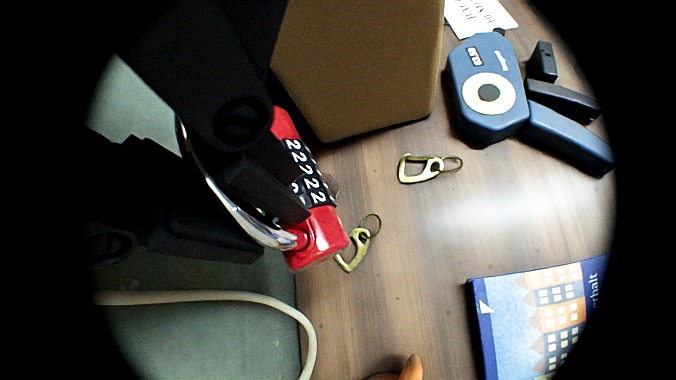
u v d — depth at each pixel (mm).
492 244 251
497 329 209
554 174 251
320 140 327
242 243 64
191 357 137
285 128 114
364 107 277
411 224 279
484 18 329
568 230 232
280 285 266
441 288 252
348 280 279
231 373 165
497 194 263
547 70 248
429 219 275
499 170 269
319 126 294
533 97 263
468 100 263
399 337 249
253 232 65
